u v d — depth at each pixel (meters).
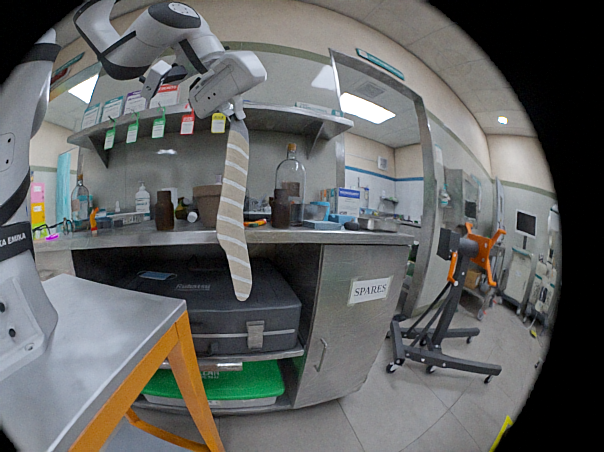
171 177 0.830
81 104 1.403
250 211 0.631
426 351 0.754
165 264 0.819
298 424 0.628
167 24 0.095
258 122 0.723
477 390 0.346
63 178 1.985
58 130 1.592
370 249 0.469
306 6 0.484
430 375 0.689
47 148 1.487
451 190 0.986
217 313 0.469
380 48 0.644
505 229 1.063
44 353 0.093
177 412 0.646
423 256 1.233
